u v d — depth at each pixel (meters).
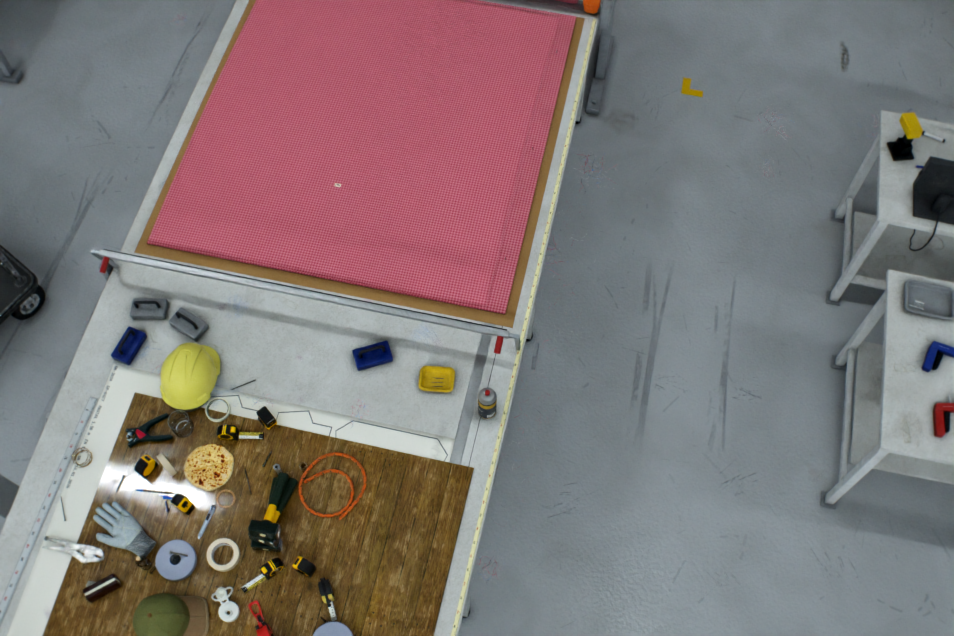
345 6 4.587
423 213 4.060
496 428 3.646
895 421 3.703
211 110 4.317
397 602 3.361
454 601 3.364
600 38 5.151
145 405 3.695
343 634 3.283
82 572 3.409
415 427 3.651
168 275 3.951
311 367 3.763
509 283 3.911
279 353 3.791
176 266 3.695
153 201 4.113
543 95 4.334
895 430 3.687
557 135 4.242
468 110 4.298
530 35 4.492
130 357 3.753
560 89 4.356
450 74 4.391
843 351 4.576
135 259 3.713
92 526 3.484
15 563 3.426
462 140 4.225
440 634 3.315
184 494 3.538
